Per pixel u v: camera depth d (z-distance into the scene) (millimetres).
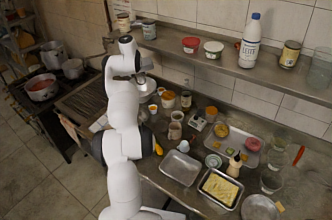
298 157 1121
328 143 1097
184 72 1482
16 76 2949
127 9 1466
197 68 1392
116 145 628
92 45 1999
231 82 1295
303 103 1091
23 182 1861
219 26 1139
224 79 1313
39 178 1913
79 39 2086
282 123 1238
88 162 2092
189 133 1311
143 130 663
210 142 1251
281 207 909
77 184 1888
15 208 1631
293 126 1203
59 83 1947
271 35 1004
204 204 954
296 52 867
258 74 885
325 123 1072
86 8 1740
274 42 1014
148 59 1098
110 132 656
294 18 902
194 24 1223
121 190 584
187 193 1001
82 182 1907
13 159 2071
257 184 1027
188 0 1161
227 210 927
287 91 810
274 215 876
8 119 2574
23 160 2071
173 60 1481
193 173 1088
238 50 1067
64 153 1967
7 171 1942
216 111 1349
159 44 1136
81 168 2032
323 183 990
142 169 1111
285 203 936
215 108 1372
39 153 2159
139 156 652
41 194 1779
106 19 1664
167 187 1027
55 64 2049
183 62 1436
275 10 932
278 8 920
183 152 1195
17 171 1955
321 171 1059
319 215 869
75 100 1730
